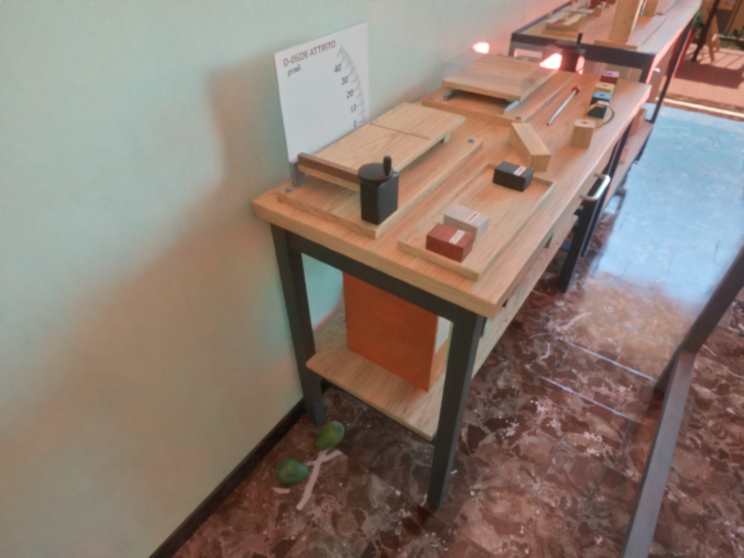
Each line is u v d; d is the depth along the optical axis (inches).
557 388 59.64
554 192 35.75
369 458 53.17
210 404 42.34
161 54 26.43
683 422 55.44
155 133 28.01
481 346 48.90
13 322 25.30
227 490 49.48
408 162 34.98
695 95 134.49
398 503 49.27
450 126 38.78
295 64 31.33
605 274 75.98
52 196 24.53
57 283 26.53
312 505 49.32
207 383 40.88
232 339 41.42
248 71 31.85
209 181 32.73
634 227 85.63
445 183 37.11
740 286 45.64
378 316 42.57
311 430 56.02
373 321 43.50
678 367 50.93
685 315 68.64
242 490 50.69
